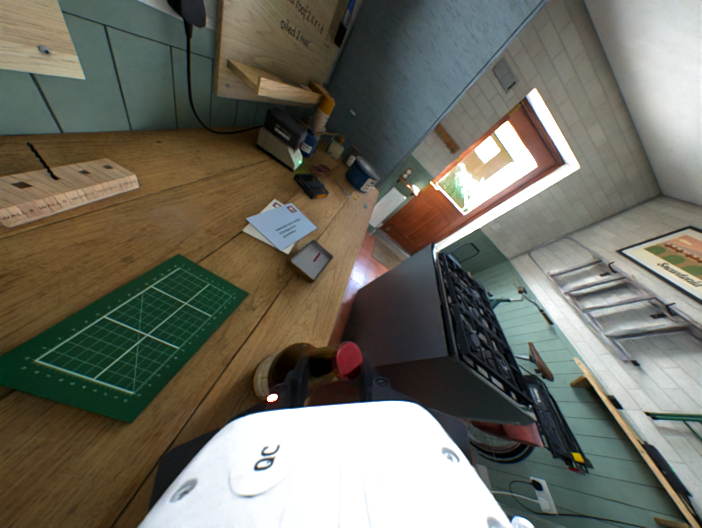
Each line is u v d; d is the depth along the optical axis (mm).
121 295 220
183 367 222
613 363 1256
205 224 335
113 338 200
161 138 375
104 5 237
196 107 423
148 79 320
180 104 390
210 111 460
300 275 406
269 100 597
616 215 1738
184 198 337
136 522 157
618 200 1672
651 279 1344
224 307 280
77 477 152
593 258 1660
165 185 328
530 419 730
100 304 207
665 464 887
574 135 1457
